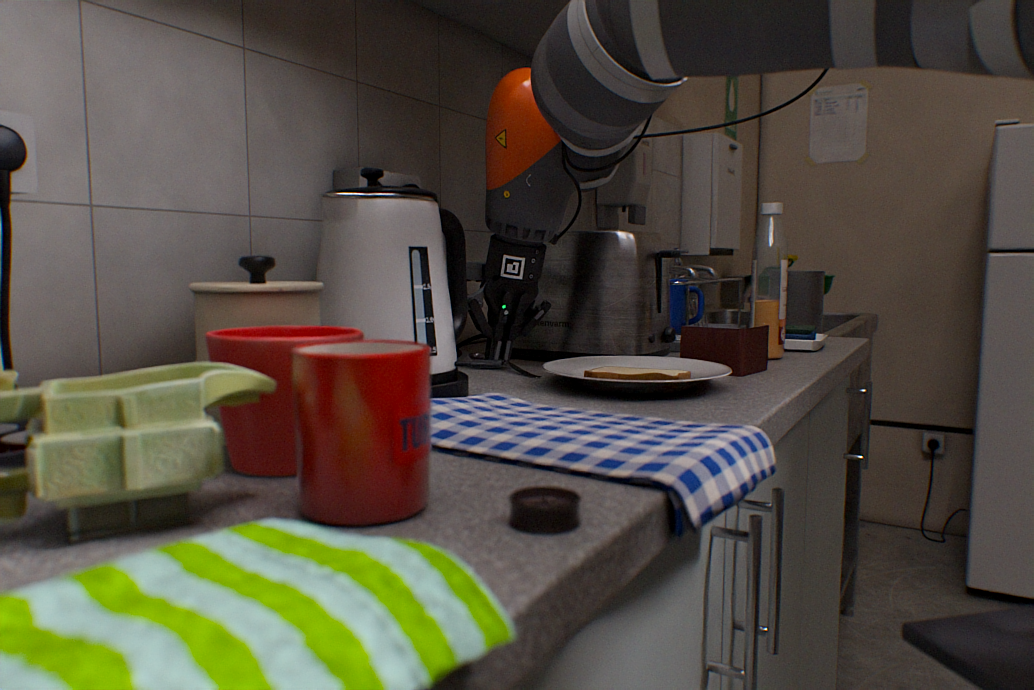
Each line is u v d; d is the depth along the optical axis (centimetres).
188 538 40.7
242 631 23.7
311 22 102.0
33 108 72.5
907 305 298.4
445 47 127.8
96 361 79.1
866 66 52.5
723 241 238.4
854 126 301.9
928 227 292.4
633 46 57.0
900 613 231.3
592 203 180.6
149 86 82.6
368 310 75.5
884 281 301.7
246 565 28.7
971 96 281.7
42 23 72.8
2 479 39.1
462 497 47.9
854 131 302.1
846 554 224.9
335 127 106.9
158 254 84.5
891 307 301.3
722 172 233.4
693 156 232.7
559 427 63.6
